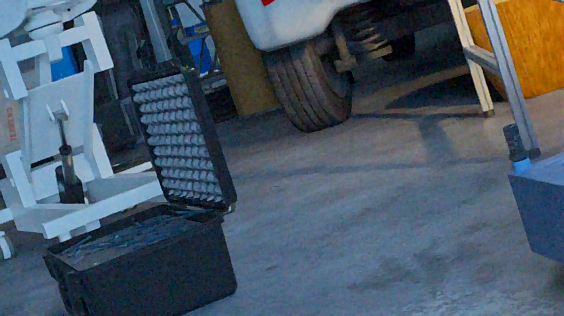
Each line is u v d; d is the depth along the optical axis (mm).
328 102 4171
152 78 2381
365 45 4180
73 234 3149
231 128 5785
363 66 7025
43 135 3517
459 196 2357
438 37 7362
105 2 8018
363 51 4156
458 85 4331
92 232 2550
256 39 3936
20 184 3548
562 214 1351
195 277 2129
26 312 2684
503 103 3467
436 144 3120
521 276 1668
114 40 7741
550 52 3320
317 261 2202
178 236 2107
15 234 4335
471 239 1977
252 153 4375
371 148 3455
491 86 3970
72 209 3070
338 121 4310
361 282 1937
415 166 2887
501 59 2465
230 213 3126
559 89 3369
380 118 4122
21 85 3211
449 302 1660
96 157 3660
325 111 4206
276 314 1915
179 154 2354
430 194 2476
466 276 1763
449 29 7790
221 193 2184
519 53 3329
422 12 4526
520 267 1715
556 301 1508
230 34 5967
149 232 2374
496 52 2464
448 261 1884
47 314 2575
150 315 2103
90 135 3585
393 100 4568
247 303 2057
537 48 3313
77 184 3566
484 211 2151
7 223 4833
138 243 2294
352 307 1804
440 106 3894
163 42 8165
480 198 2273
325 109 4200
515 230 1938
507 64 2472
